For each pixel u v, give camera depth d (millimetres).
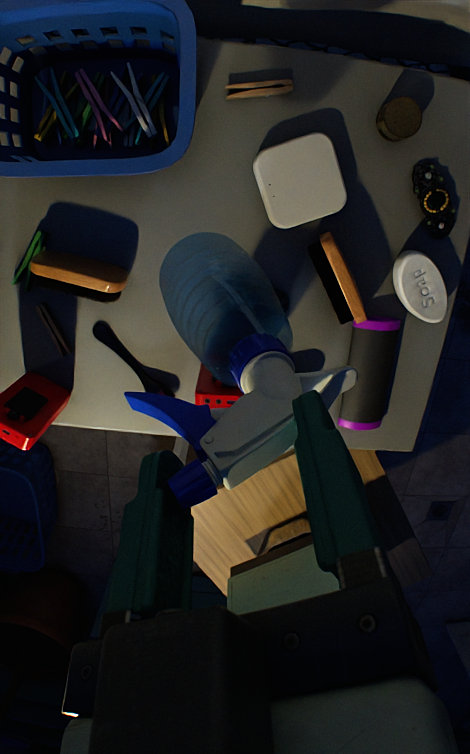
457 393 1563
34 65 367
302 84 394
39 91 389
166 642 73
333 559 102
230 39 601
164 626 76
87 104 377
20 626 1577
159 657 71
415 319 489
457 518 1805
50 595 1701
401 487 1729
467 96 394
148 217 445
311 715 69
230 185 433
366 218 446
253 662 75
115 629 80
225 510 715
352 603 83
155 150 415
